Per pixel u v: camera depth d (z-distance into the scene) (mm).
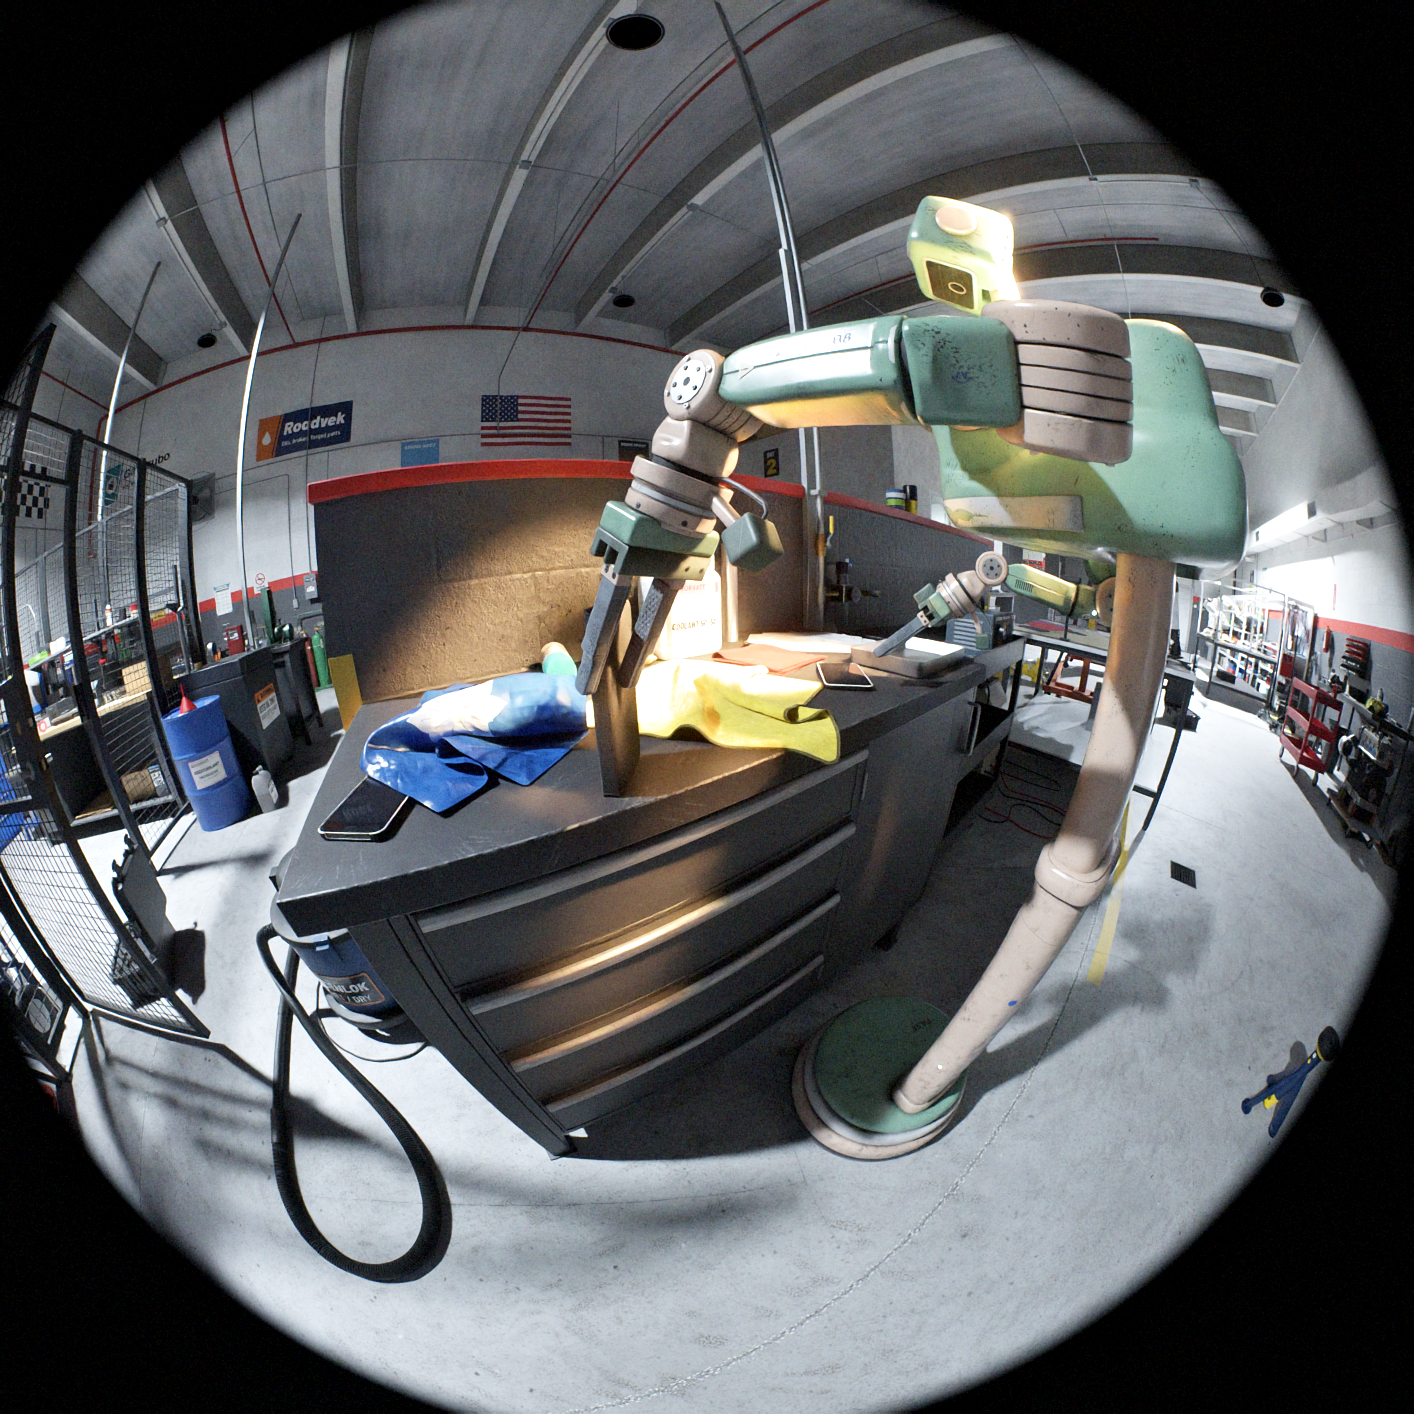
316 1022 693
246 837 1444
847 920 795
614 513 250
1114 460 89
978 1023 377
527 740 495
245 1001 632
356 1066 614
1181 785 1404
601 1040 450
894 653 890
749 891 518
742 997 649
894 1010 715
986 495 289
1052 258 1758
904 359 121
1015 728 2033
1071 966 775
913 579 1651
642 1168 518
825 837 609
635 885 435
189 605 1656
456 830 317
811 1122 554
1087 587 390
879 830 742
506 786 392
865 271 3681
